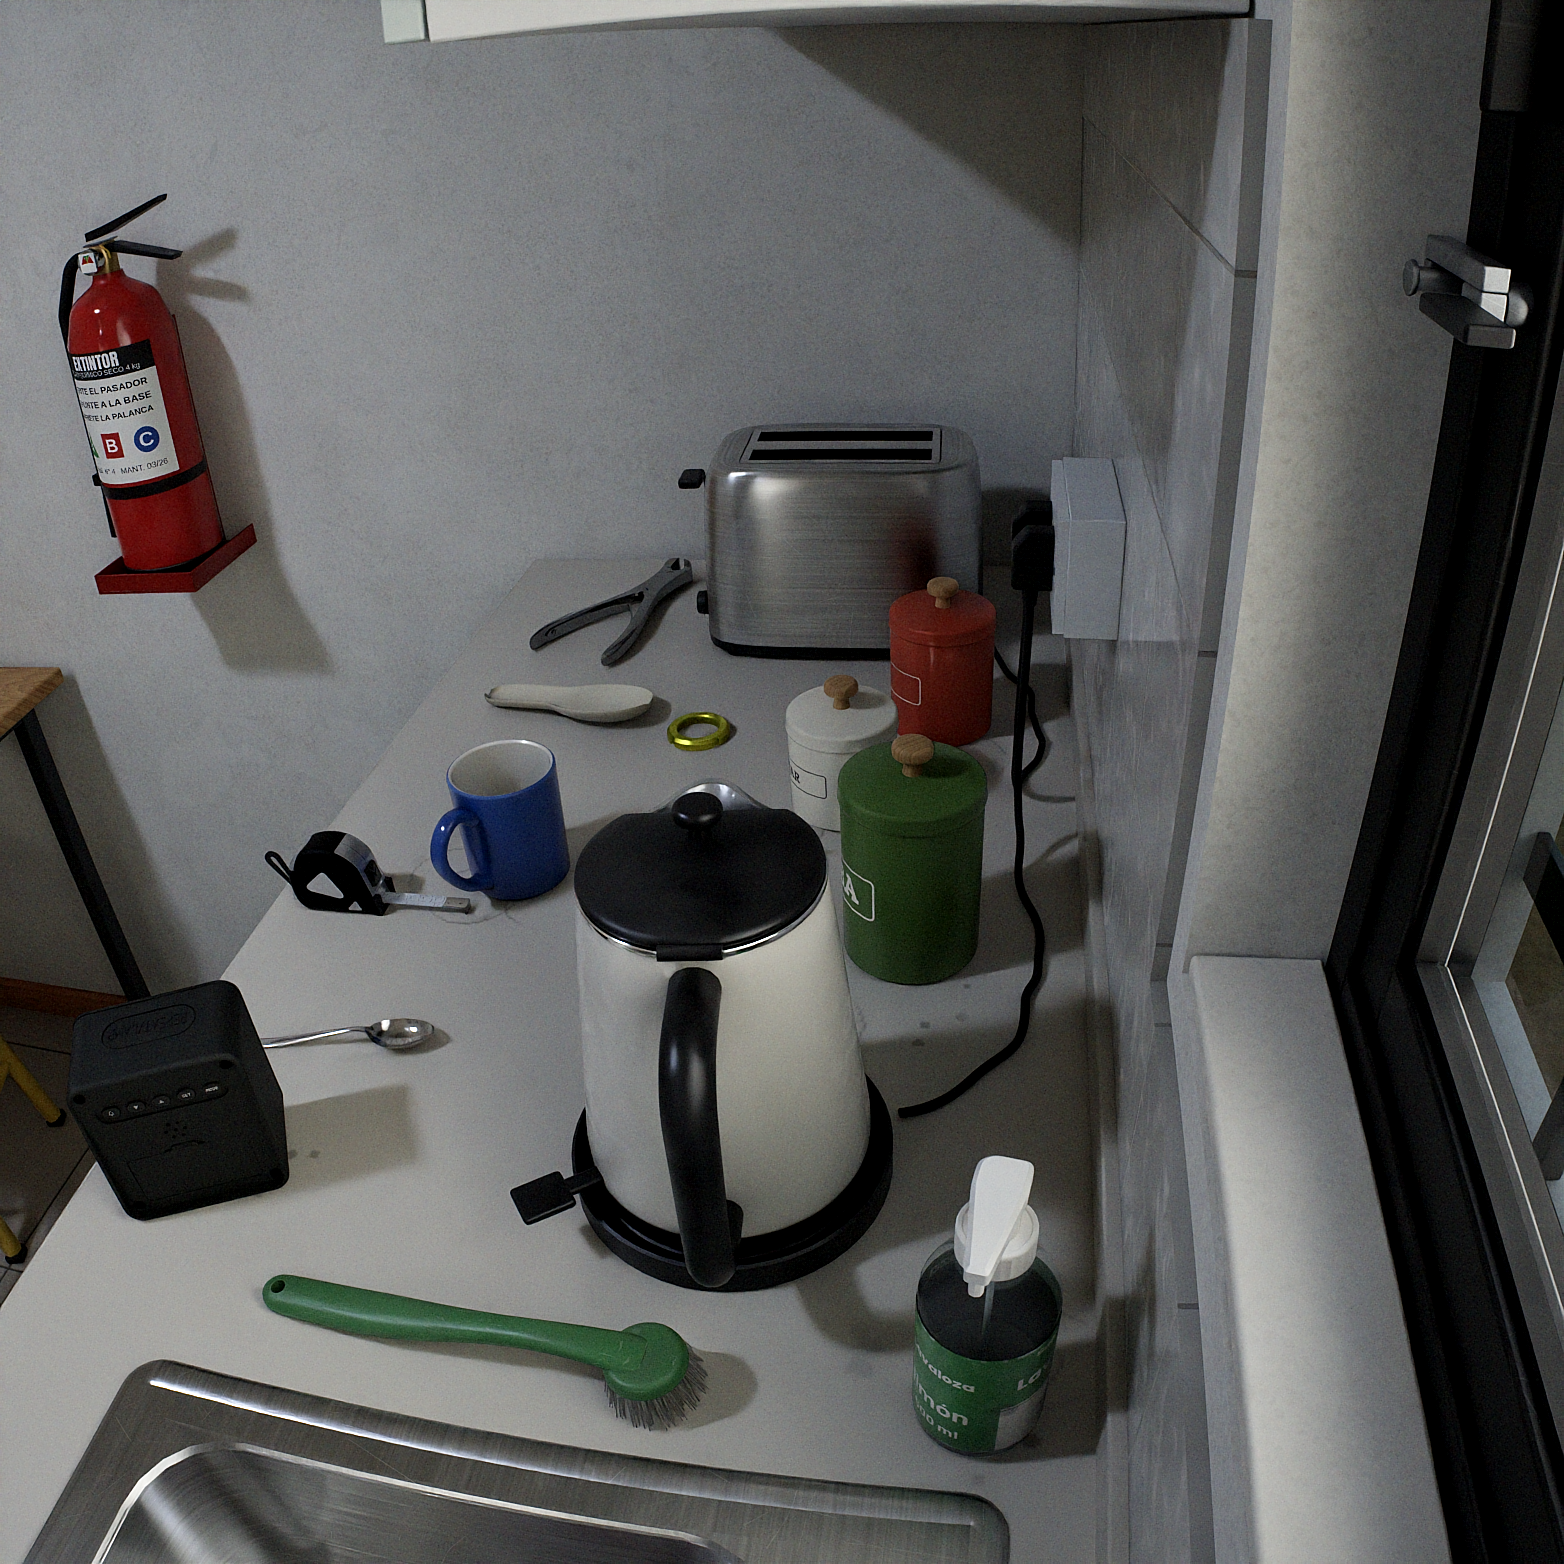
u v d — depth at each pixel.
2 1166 1.807
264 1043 0.795
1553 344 0.312
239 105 1.216
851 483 1.117
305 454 1.445
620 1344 0.567
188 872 1.865
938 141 1.161
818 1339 0.606
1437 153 0.343
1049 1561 0.497
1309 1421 0.340
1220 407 0.437
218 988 0.683
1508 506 0.342
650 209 1.238
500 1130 0.734
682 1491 0.534
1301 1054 0.471
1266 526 0.422
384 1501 0.547
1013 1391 0.504
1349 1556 0.302
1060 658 1.202
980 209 1.192
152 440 1.321
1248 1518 0.322
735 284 1.271
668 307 1.294
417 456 1.428
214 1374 0.581
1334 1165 0.424
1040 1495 0.526
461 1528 0.547
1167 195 0.562
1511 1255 0.321
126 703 1.699
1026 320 1.248
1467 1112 0.369
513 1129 0.734
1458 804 0.395
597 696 1.167
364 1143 0.725
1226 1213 0.412
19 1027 2.091
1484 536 0.361
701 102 1.169
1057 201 1.176
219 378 1.403
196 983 2.009
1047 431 1.310
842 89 1.145
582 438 1.390
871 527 1.134
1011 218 1.193
